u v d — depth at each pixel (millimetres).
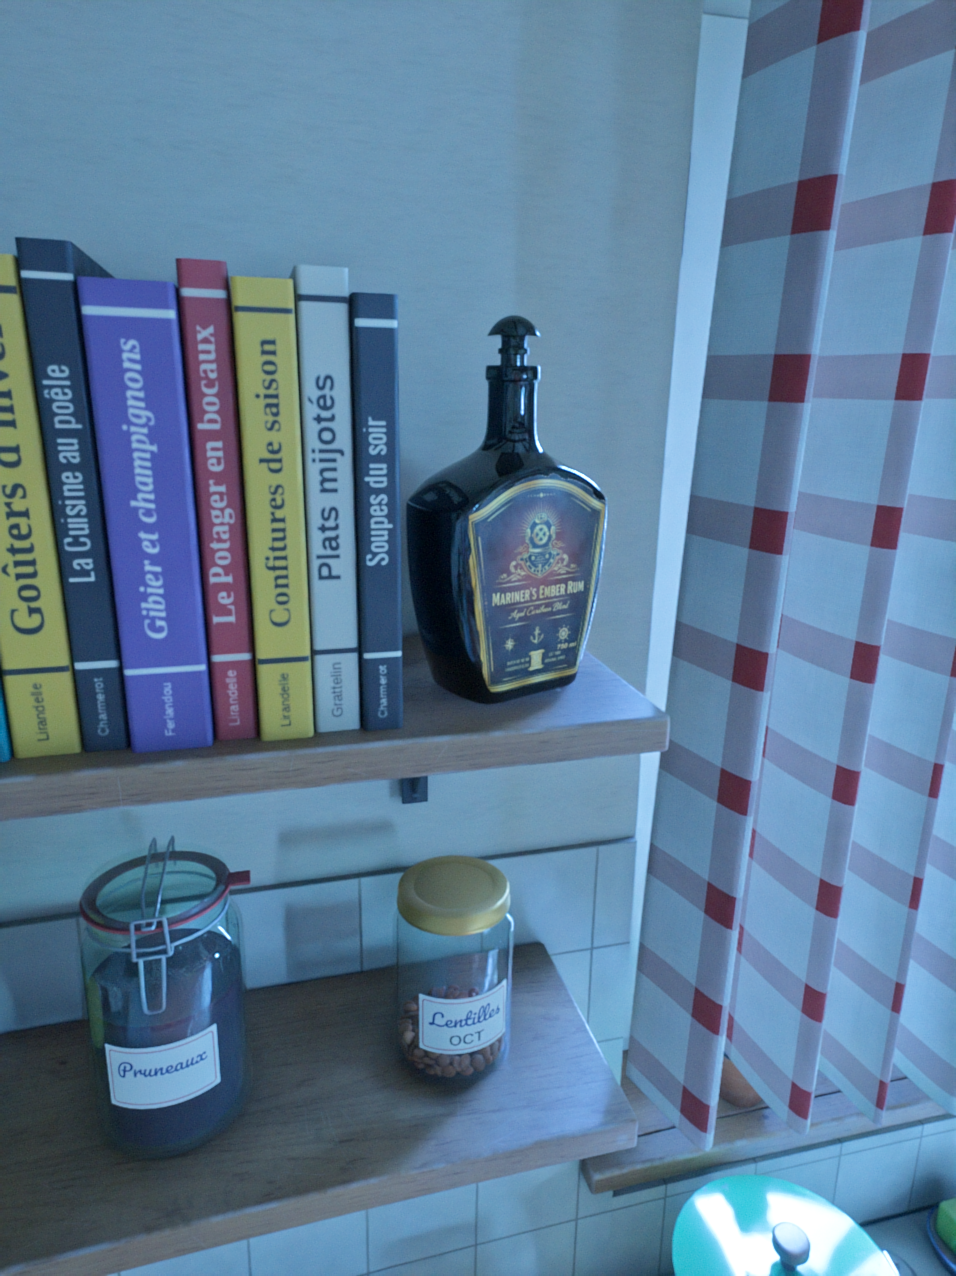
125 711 441
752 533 531
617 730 495
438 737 467
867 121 516
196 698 441
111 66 516
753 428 521
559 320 627
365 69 551
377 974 725
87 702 433
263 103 541
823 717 590
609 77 590
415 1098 601
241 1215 521
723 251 532
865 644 554
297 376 413
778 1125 897
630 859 774
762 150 495
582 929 782
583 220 612
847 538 555
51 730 434
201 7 520
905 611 596
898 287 505
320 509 436
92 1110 590
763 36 489
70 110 517
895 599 603
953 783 652
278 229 563
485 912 581
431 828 719
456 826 725
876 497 533
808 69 462
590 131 597
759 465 520
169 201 542
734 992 722
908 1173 1002
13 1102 597
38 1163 552
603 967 800
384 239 581
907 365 506
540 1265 887
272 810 677
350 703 470
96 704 435
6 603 411
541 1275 891
